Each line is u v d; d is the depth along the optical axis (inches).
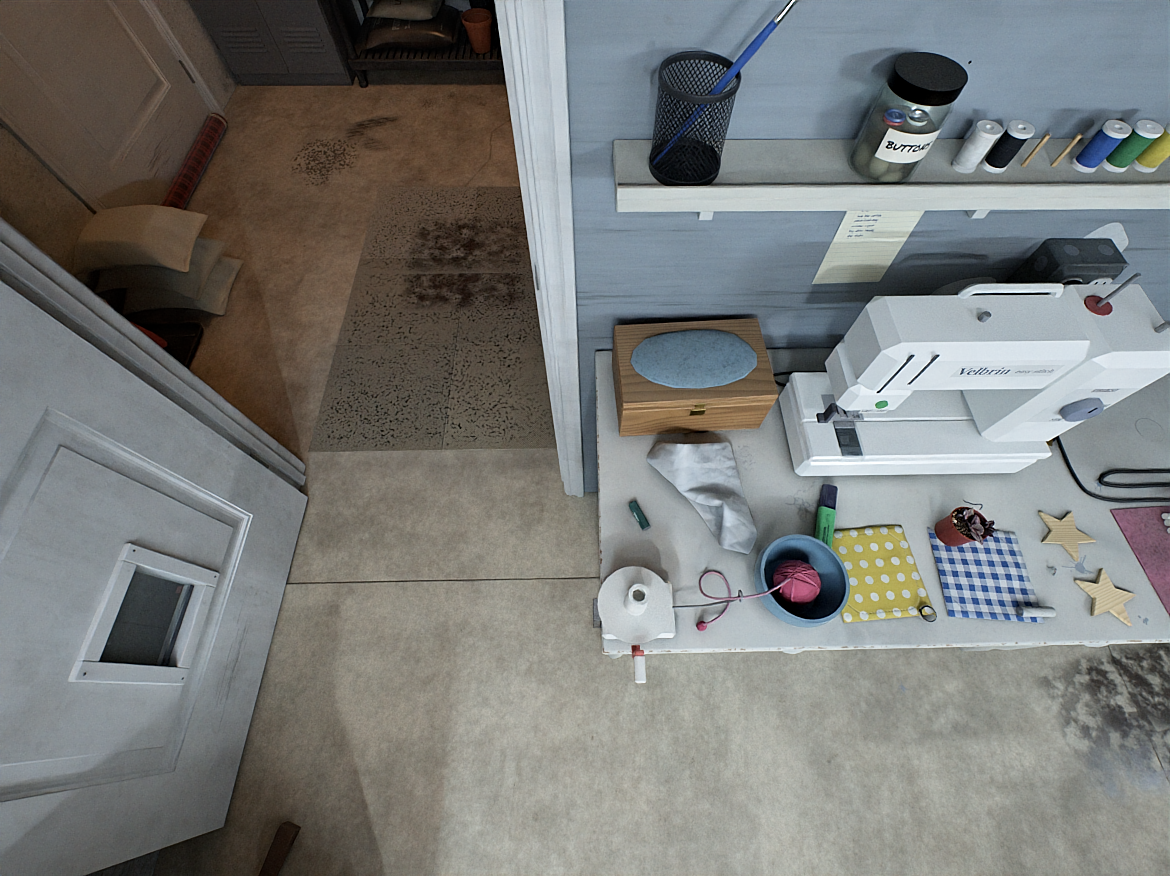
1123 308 24.33
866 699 53.67
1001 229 28.73
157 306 75.15
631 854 47.52
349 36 96.87
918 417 31.44
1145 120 21.70
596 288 32.22
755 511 31.93
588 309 33.94
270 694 53.33
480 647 55.63
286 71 101.35
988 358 23.58
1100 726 52.73
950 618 29.09
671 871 46.97
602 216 27.40
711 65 20.94
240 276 80.24
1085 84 21.90
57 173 67.87
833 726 52.49
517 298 78.45
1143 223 28.55
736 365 31.42
